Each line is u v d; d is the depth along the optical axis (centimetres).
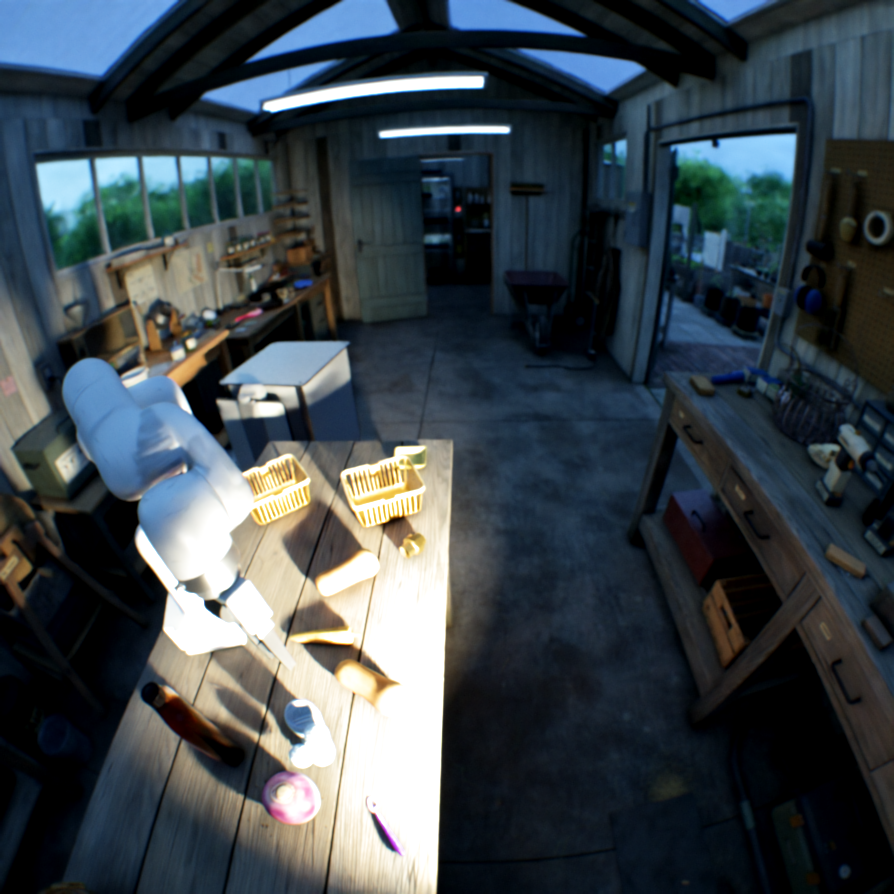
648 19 134.7
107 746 93.4
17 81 71.0
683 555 156.5
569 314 490.4
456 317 500.8
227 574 35.5
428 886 32.8
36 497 125.4
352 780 45.7
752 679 89.8
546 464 249.0
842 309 107.2
